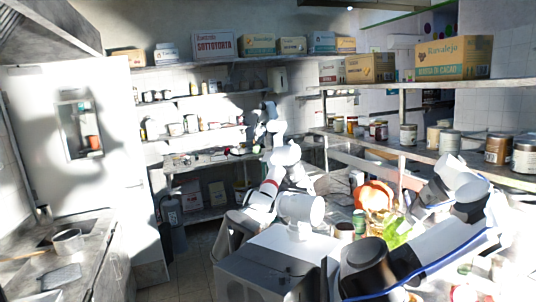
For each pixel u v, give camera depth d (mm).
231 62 3746
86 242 1753
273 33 3788
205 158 3809
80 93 2174
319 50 4056
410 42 6275
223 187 3980
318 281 584
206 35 3482
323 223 1745
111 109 2288
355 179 2048
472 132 3939
